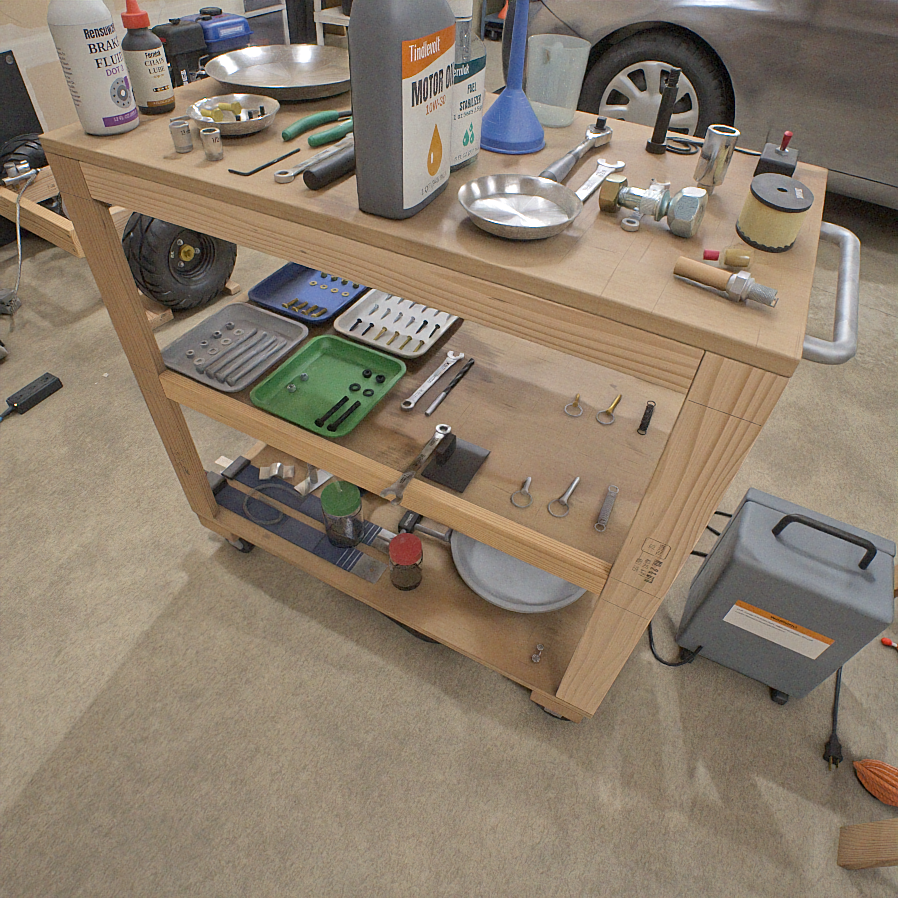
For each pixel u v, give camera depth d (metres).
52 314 1.854
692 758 1.024
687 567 1.301
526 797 0.972
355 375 0.921
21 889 0.839
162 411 0.953
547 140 0.699
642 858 0.915
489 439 0.842
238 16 1.971
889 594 0.888
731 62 2.191
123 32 2.254
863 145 2.170
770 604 0.954
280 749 1.007
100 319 1.843
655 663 1.145
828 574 0.910
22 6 1.905
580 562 0.690
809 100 2.156
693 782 0.996
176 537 1.296
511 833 0.934
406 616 1.019
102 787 0.947
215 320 0.986
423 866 0.897
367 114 0.474
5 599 1.170
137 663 1.097
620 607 0.703
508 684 1.106
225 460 1.238
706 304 0.461
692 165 0.668
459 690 1.094
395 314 1.040
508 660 0.972
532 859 0.910
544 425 0.867
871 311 2.088
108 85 0.627
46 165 2.049
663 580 0.637
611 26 2.307
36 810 0.915
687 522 0.568
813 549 0.942
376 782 0.979
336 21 2.790
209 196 0.594
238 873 0.877
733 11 2.101
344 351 0.953
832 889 0.886
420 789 0.974
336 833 0.923
